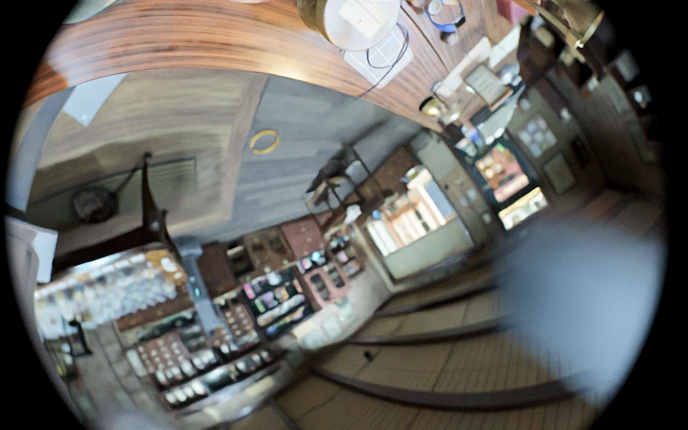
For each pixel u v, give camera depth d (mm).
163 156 1006
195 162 1273
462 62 437
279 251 3444
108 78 318
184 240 2000
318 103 1519
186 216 1765
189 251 1998
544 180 1956
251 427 1413
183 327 2078
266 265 3168
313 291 3495
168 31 101
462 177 3037
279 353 2737
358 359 2619
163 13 75
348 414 1383
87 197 601
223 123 1152
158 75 554
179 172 1233
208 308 1868
